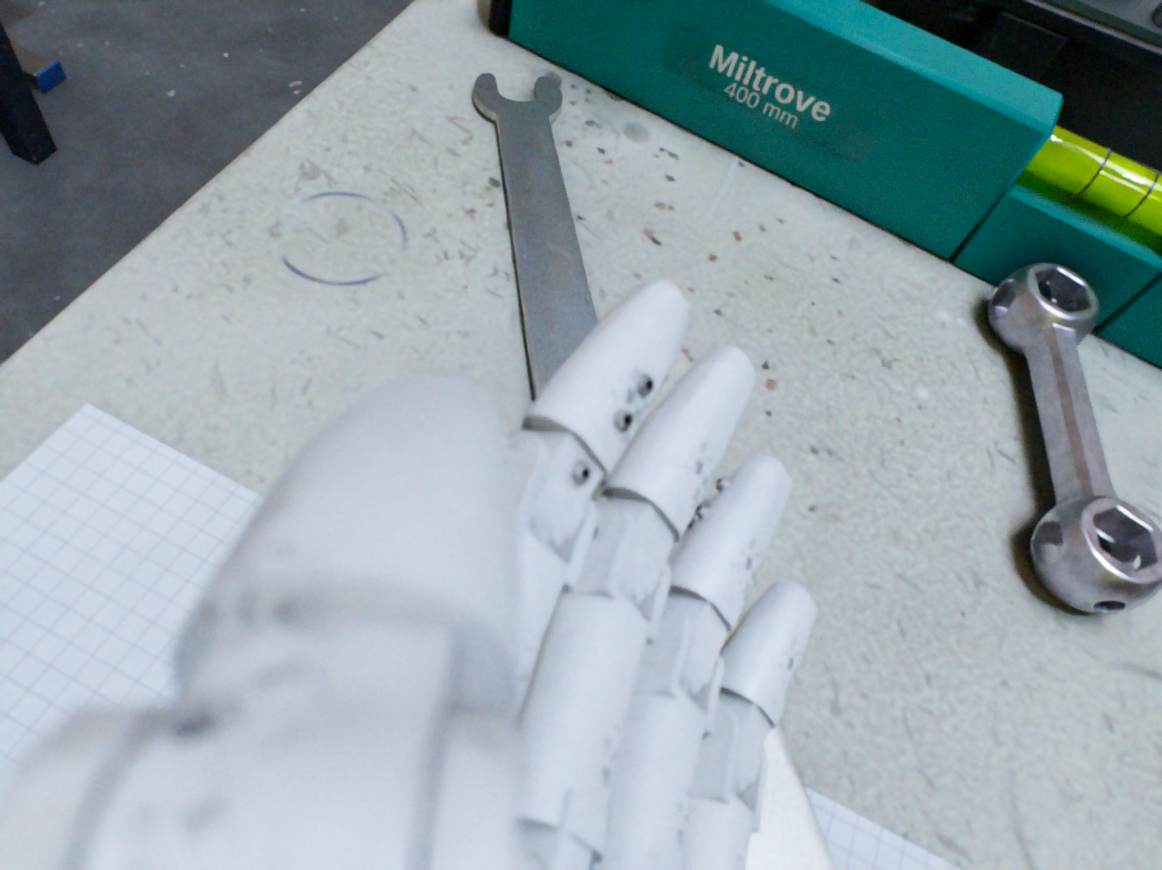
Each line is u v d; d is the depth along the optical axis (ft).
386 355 0.650
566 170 0.810
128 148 4.198
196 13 4.886
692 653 0.395
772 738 0.525
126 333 0.619
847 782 0.532
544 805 0.290
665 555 0.386
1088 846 0.538
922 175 0.785
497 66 0.882
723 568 0.412
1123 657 0.621
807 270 0.794
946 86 0.718
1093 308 0.738
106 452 0.561
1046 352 0.724
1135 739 0.586
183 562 0.530
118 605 0.508
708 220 0.807
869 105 0.762
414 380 0.167
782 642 0.443
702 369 0.417
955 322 0.791
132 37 4.667
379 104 0.814
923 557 0.638
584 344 0.360
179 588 0.520
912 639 0.597
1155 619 0.645
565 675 0.325
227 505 0.556
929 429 0.711
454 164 0.786
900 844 0.514
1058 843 0.535
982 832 0.530
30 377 0.585
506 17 0.891
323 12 5.114
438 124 0.813
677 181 0.831
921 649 0.594
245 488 0.565
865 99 0.760
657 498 0.377
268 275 0.673
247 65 4.714
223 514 0.552
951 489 0.679
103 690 0.481
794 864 0.486
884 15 0.757
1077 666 0.609
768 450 0.667
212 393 0.604
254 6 5.023
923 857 0.512
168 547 0.533
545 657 0.337
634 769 0.355
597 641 0.334
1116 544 0.636
